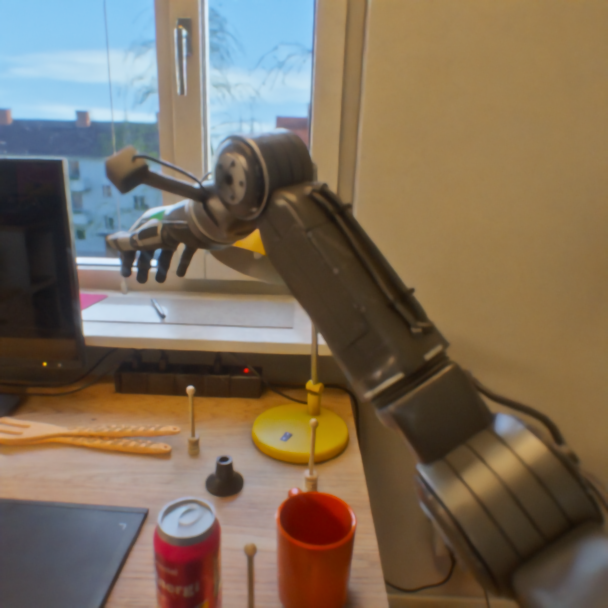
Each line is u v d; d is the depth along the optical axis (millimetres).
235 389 924
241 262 665
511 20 918
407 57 942
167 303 1078
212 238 439
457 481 294
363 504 656
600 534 260
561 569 254
